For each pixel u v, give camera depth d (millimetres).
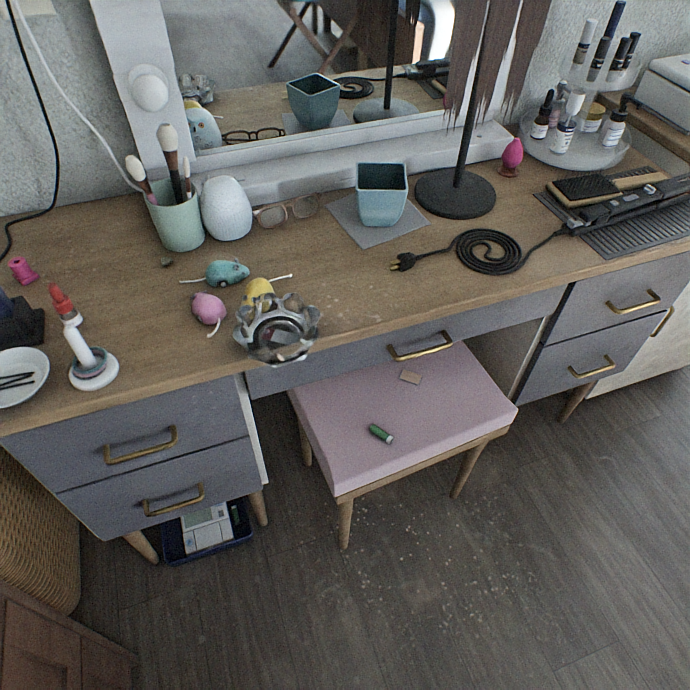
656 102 1099
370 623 1177
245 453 923
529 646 1149
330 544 1292
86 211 934
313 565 1259
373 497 1374
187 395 743
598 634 1166
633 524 1332
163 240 850
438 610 1196
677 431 1515
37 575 1016
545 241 879
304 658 1130
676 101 1056
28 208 930
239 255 858
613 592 1225
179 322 758
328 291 803
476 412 1012
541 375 1115
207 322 748
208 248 869
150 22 734
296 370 790
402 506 1358
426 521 1332
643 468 1436
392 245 879
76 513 875
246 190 916
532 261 855
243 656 1132
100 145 893
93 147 891
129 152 919
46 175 899
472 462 1194
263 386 791
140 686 1094
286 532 1311
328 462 939
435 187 962
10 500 970
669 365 1557
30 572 991
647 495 1384
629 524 1332
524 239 893
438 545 1293
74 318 735
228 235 863
